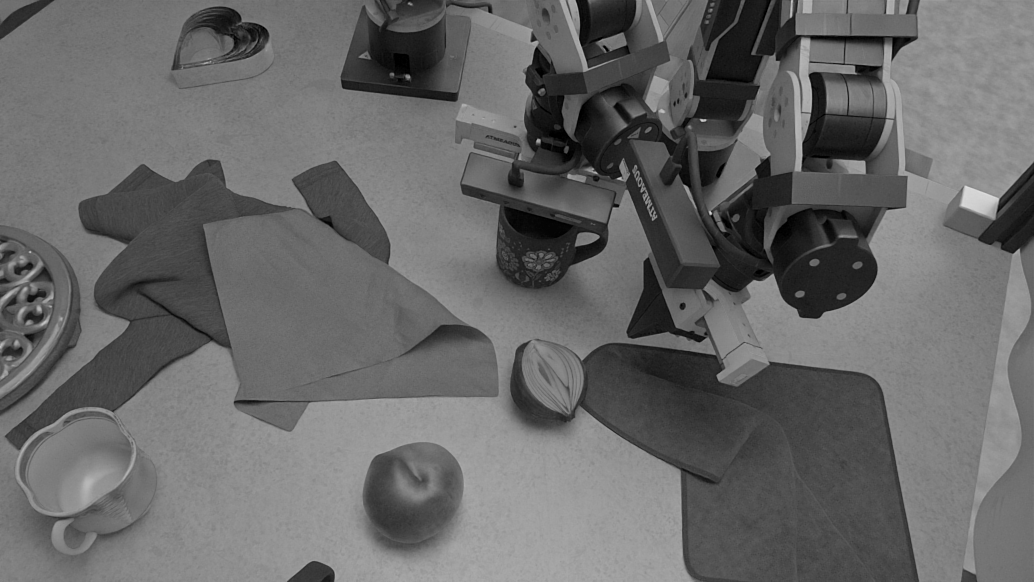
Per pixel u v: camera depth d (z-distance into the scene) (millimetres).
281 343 731
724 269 582
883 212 506
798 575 657
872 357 782
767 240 523
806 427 732
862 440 729
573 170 685
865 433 733
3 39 945
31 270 744
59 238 794
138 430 689
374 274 774
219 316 735
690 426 717
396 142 897
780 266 508
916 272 844
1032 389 741
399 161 881
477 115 704
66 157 852
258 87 930
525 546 657
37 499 577
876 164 513
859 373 768
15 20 1085
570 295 798
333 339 744
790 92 497
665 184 549
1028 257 851
